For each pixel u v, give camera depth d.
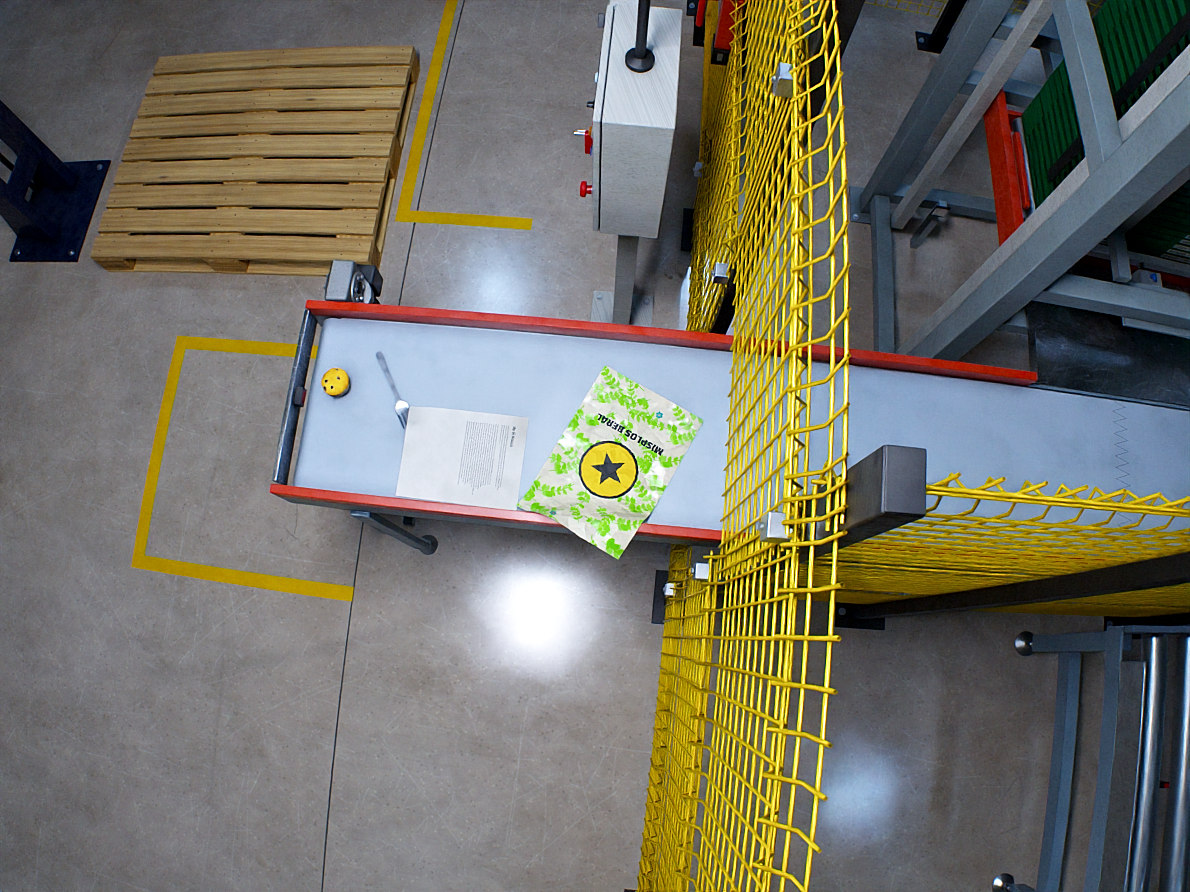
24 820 2.467
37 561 2.702
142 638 2.640
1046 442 1.832
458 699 2.597
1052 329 1.899
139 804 2.498
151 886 2.426
